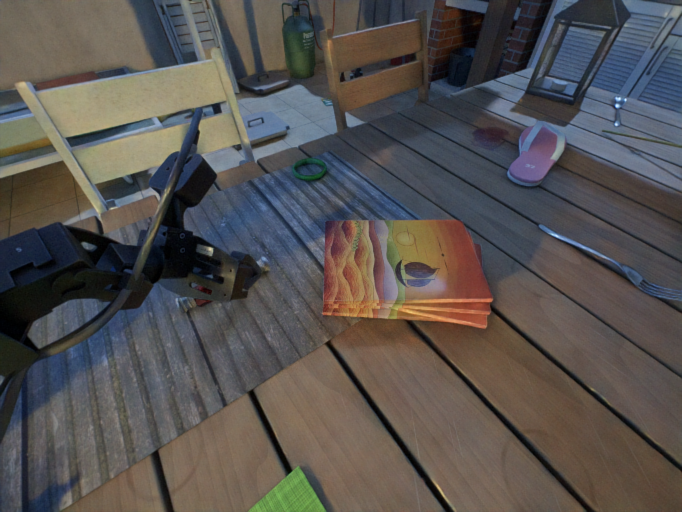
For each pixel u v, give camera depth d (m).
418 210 0.521
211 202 0.539
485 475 0.274
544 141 0.646
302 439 0.295
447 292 0.347
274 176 0.590
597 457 0.281
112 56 2.365
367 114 2.462
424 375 0.335
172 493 0.267
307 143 0.678
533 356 0.347
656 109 0.783
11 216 1.664
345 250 0.387
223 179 0.588
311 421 0.305
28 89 0.601
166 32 2.332
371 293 0.346
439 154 0.641
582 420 0.303
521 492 0.265
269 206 0.529
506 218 0.505
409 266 0.371
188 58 2.656
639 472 0.273
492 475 0.274
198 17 2.414
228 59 2.624
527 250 0.457
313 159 0.611
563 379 0.330
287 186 0.568
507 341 0.360
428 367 0.340
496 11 1.265
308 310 0.389
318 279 0.422
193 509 0.260
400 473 0.276
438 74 2.740
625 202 0.530
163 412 0.310
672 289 0.395
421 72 1.100
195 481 0.273
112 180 1.882
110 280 0.232
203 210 0.524
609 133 0.698
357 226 0.415
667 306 0.389
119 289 0.247
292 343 0.360
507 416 0.306
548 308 0.389
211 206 0.531
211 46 2.539
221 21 2.626
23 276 0.196
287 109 2.542
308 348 0.355
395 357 0.349
